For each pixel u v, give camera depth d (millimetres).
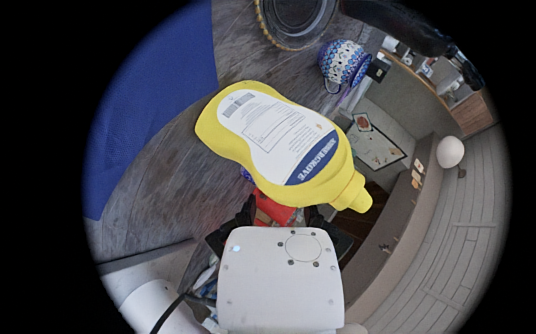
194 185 167
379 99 1563
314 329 52
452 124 874
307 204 110
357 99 1317
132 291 59
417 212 1065
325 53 162
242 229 121
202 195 198
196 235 245
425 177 1121
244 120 103
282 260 94
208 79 84
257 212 1716
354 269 1368
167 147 93
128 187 63
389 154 1654
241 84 112
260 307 61
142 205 88
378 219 1635
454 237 638
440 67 476
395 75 1042
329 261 99
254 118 104
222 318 51
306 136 104
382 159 1856
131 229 76
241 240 109
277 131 103
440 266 626
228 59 83
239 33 64
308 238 119
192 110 95
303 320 56
